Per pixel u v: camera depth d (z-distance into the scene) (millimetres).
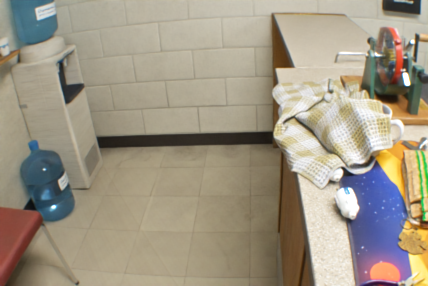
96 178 2414
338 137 716
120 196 2229
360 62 1258
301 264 801
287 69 1218
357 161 679
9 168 1890
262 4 2099
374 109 699
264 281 1605
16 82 1906
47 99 1954
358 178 675
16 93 1956
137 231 1954
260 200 2101
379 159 722
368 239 538
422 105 884
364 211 595
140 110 2564
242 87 2409
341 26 1759
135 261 1766
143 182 2338
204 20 2185
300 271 815
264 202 2083
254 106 2477
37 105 1979
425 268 466
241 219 1978
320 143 796
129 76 2430
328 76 1145
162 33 2250
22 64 1852
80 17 2216
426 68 2179
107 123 2643
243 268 1685
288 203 1200
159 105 2531
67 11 2196
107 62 2384
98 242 1893
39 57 1835
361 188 648
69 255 1813
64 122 2028
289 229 1162
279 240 1559
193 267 1713
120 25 2240
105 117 2617
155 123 2611
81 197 2243
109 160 2597
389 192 629
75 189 2321
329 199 638
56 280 1662
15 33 1890
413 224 545
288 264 1172
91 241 1901
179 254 1793
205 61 2333
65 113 1998
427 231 530
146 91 2481
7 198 1855
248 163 2432
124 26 2242
